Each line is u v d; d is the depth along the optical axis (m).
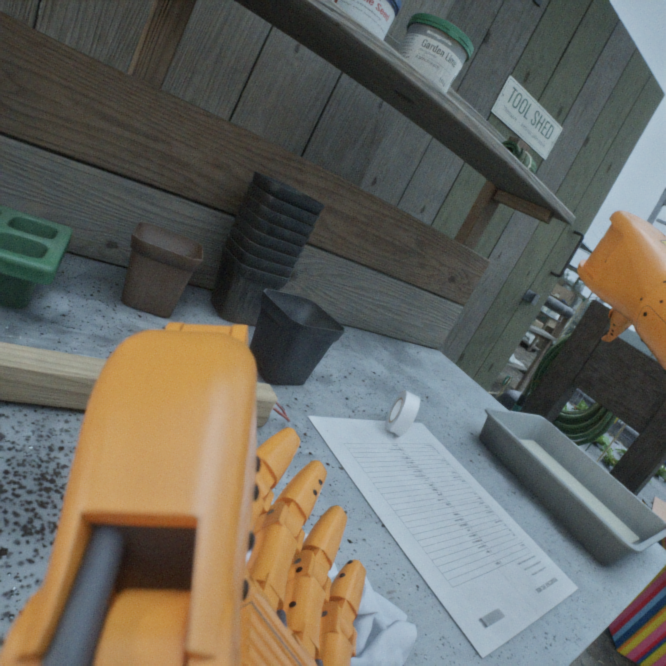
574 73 1.224
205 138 0.578
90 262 0.574
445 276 0.961
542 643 0.328
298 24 0.498
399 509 0.417
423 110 0.624
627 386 1.168
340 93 0.752
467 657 0.285
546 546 0.477
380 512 0.399
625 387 1.172
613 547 0.482
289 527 0.146
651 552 0.595
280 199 0.559
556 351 1.471
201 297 0.660
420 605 0.314
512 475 0.619
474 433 0.699
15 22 0.412
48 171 0.500
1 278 0.373
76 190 0.529
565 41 1.159
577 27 1.153
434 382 0.839
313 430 0.478
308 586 0.133
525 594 0.377
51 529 0.228
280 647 0.068
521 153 0.727
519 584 0.388
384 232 0.816
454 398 0.811
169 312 0.541
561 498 0.551
